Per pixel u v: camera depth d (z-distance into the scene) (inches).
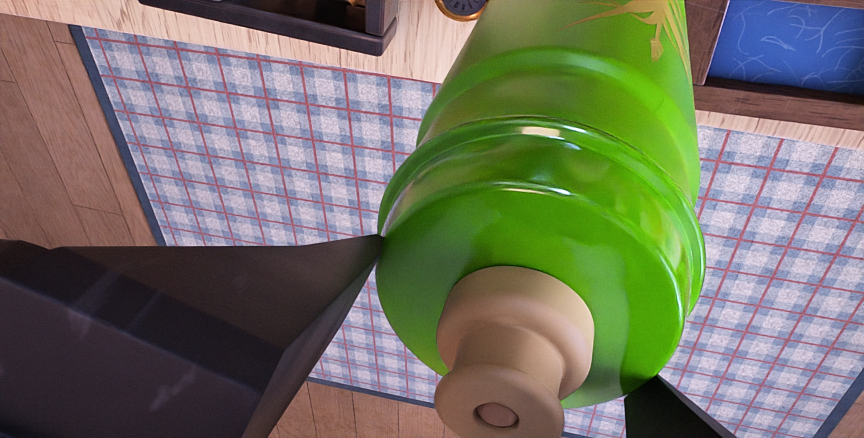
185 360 2.11
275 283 2.97
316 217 62.50
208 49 52.56
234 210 64.65
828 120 12.62
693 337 61.04
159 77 55.70
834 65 12.31
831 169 46.52
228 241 68.07
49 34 55.75
